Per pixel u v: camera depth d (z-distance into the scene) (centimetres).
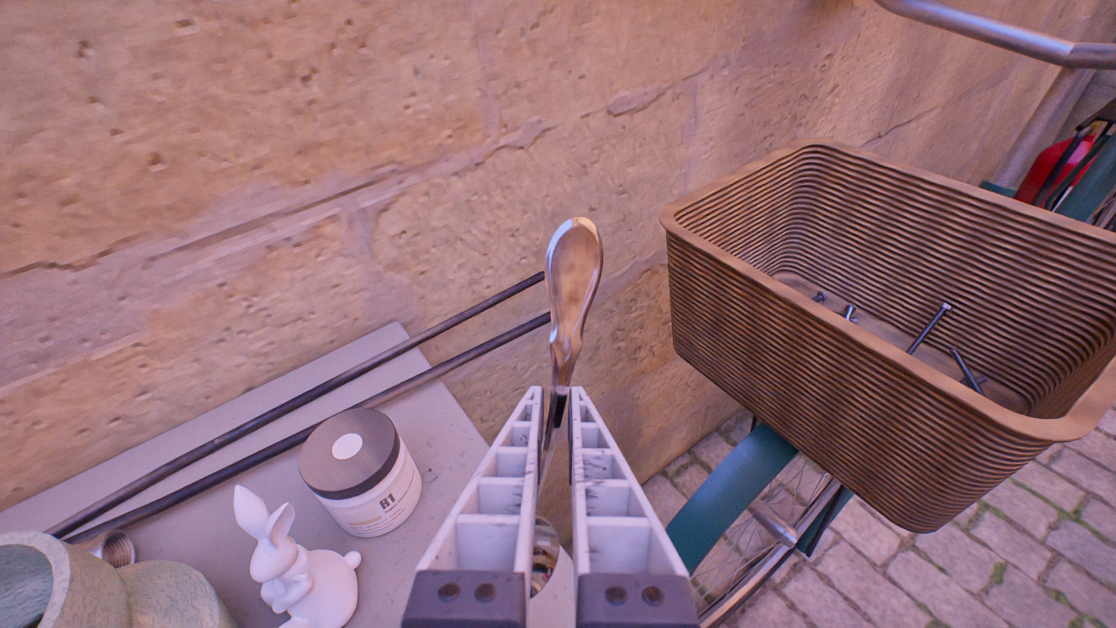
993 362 56.8
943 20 55.2
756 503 90.2
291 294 50.7
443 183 54.3
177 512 43.6
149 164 38.7
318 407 50.7
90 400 45.0
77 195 37.2
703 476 132.7
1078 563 110.8
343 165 47.2
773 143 85.8
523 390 81.3
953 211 54.3
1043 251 49.3
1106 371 35.3
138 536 42.3
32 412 42.8
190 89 37.8
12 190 35.1
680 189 78.0
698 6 61.6
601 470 16.6
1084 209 101.4
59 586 24.8
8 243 36.4
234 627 34.5
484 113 52.8
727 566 116.2
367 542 40.2
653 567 13.4
